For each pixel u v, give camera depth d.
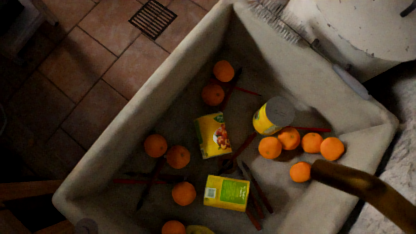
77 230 0.439
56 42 1.388
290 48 0.569
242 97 0.741
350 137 0.661
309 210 0.599
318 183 0.654
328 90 0.598
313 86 0.628
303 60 0.571
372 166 0.515
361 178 0.191
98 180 0.576
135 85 1.357
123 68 1.372
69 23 1.413
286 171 0.705
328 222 0.498
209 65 0.755
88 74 1.359
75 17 1.422
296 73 0.633
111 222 0.537
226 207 0.619
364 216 0.501
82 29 1.415
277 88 0.750
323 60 0.557
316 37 0.626
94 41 1.397
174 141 0.709
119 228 0.539
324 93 0.619
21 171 1.111
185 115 0.724
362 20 0.534
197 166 0.699
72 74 1.355
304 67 0.590
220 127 0.651
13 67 1.350
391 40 0.533
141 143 0.703
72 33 1.402
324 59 0.560
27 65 1.356
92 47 1.389
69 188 0.484
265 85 0.751
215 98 0.686
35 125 1.294
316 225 0.526
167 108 0.704
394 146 0.551
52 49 1.382
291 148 0.682
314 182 0.680
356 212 0.530
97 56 1.380
